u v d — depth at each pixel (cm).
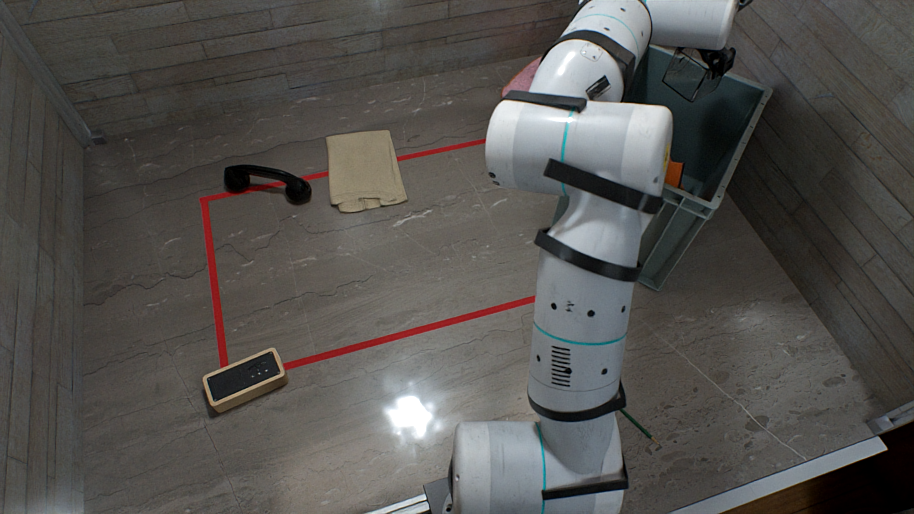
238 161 151.1
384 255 137.2
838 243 122.1
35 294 108.7
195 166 149.7
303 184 140.5
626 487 66.2
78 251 132.3
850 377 124.8
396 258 136.9
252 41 145.0
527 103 60.7
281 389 119.1
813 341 129.1
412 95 166.4
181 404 116.7
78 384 116.2
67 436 107.0
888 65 102.8
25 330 102.2
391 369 122.2
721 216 146.9
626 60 64.4
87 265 133.0
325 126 158.8
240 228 139.9
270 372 116.6
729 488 111.7
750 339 128.8
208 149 152.9
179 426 114.4
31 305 106.3
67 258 125.8
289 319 127.5
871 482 184.8
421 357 123.9
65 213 130.7
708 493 111.1
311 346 124.3
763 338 129.1
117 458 110.8
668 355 126.1
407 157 153.8
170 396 117.5
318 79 160.3
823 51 114.3
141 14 131.2
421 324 128.0
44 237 118.0
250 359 117.9
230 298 129.8
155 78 145.0
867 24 104.6
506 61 175.7
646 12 76.1
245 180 143.3
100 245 136.0
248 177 144.2
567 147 57.4
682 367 124.7
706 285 135.9
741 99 129.7
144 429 113.8
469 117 162.5
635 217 58.4
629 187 56.3
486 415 117.7
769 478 113.3
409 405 118.2
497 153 60.8
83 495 107.1
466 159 154.2
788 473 113.9
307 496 108.4
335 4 143.8
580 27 68.8
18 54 127.1
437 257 137.5
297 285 132.1
